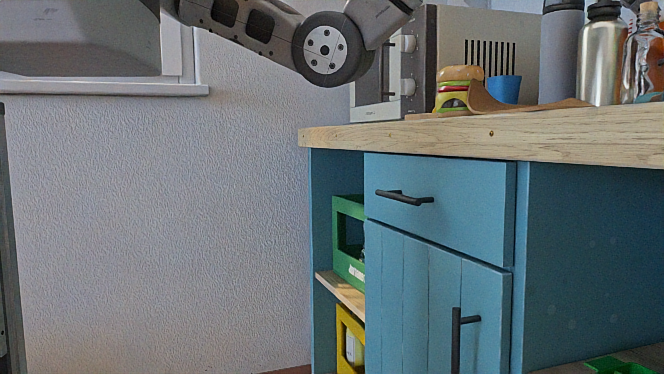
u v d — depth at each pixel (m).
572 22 0.837
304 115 1.540
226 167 1.471
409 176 0.833
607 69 0.751
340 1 1.541
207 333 1.505
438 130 0.720
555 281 0.620
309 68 0.620
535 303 0.612
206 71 1.421
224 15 0.653
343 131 1.100
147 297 1.431
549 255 0.612
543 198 0.599
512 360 0.631
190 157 1.431
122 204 1.380
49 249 1.327
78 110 1.316
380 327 0.981
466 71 0.748
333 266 1.488
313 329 1.527
